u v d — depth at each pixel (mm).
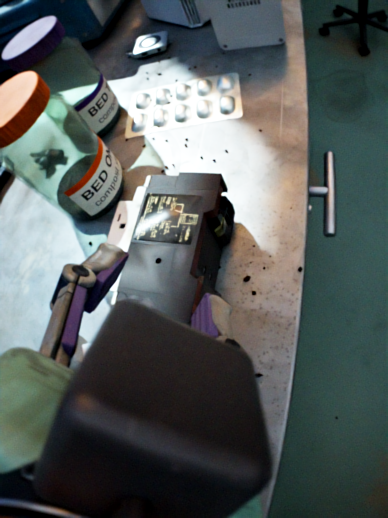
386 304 1021
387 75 1316
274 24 281
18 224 309
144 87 329
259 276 233
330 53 1437
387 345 978
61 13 325
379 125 1240
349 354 1003
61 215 296
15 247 300
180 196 205
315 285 1105
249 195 255
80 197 247
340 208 1169
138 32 377
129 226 207
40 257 287
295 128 266
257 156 265
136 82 335
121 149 304
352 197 1171
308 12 1596
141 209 209
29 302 274
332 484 867
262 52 307
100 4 349
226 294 234
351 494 836
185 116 293
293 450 942
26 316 270
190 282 185
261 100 284
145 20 386
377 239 1098
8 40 362
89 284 107
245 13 271
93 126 297
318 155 1261
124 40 378
